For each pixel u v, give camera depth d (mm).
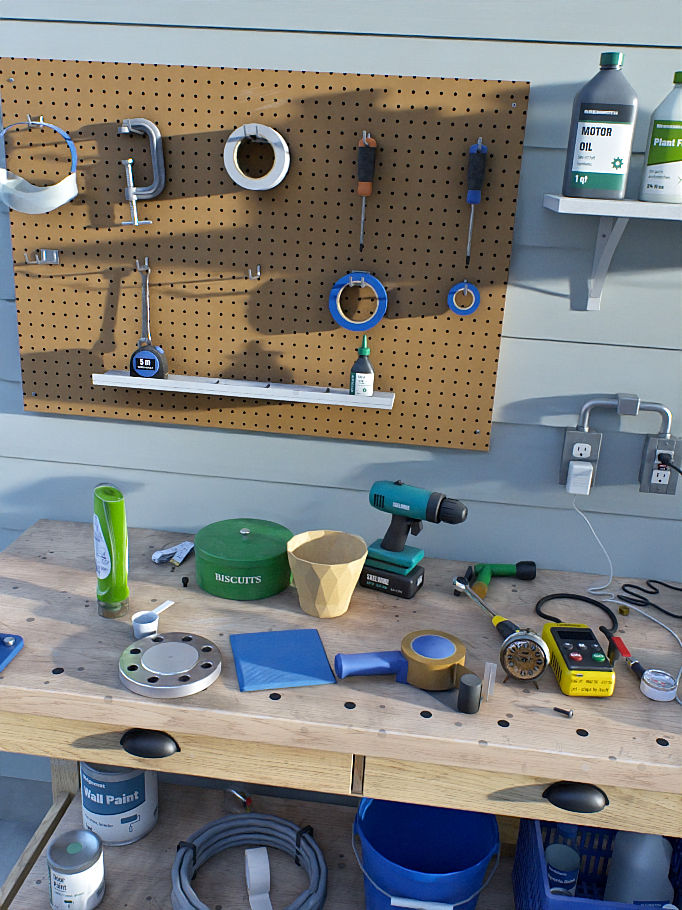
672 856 1800
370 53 1561
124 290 1731
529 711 1352
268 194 1636
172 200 1662
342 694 1368
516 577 1791
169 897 1767
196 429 1840
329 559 1666
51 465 1912
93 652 1443
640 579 1813
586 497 1782
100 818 1864
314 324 1707
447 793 1375
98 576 1531
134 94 1606
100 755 1434
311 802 2048
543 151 1581
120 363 1783
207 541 1673
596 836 2056
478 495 1809
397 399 1737
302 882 1821
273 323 1717
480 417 1729
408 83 1544
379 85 1551
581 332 1674
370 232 1637
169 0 1569
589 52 1519
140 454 1872
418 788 1378
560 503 1793
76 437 1878
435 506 1599
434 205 1607
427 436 1755
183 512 1907
